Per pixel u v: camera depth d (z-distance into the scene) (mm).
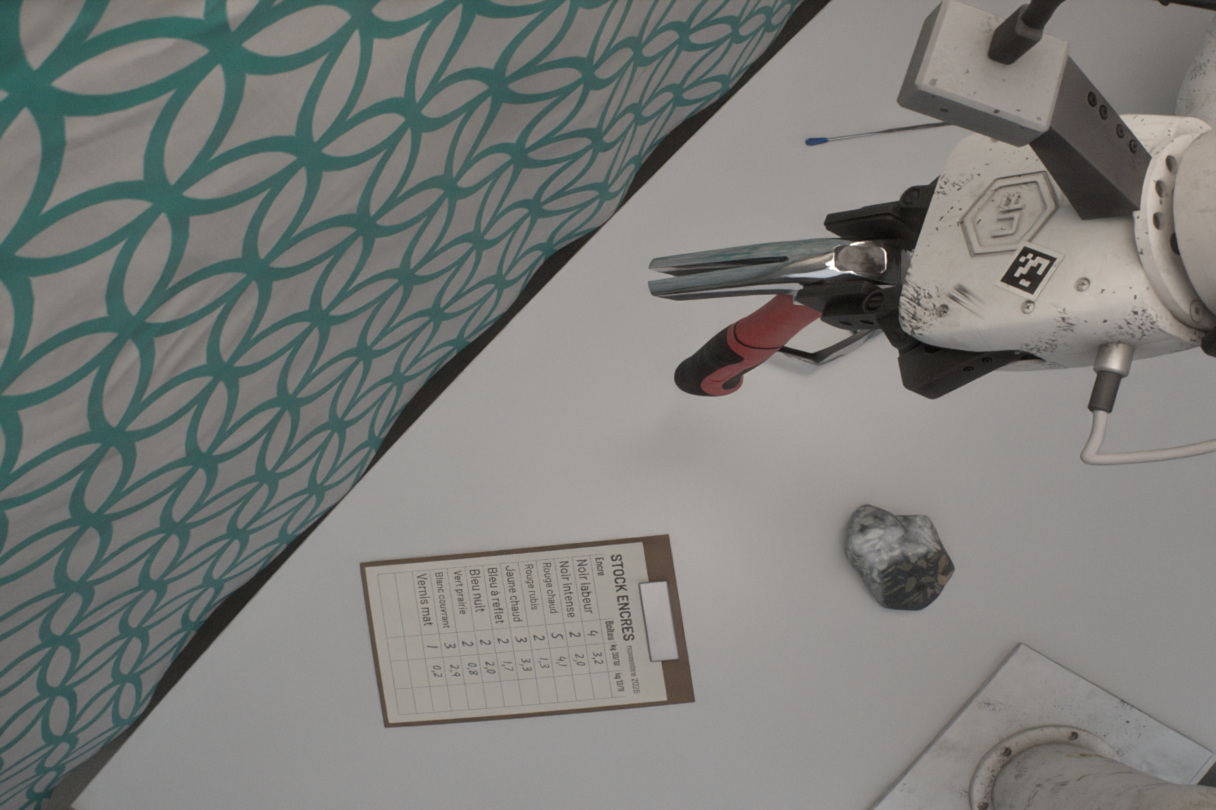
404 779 890
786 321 554
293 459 763
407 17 471
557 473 931
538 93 646
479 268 812
